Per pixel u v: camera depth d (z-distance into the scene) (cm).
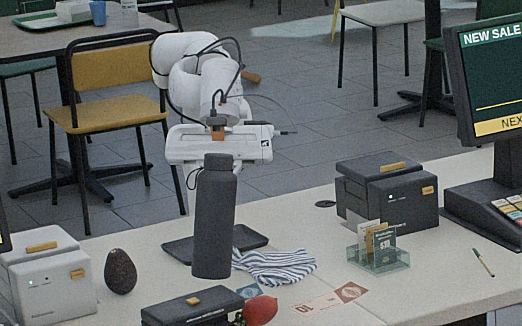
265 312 249.4
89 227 540.4
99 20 571.5
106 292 271.1
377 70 756.3
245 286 268.8
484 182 302.7
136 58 525.8
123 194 584.8
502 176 299.1
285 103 704.3
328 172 597.3
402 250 283.1
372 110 683.5
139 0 928.6
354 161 298.5
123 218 557.0
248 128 259.5
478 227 292.0
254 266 276.3
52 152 566.0
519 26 285.5
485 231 289.6
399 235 290.1
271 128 260.9
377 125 659.1
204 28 879.0
